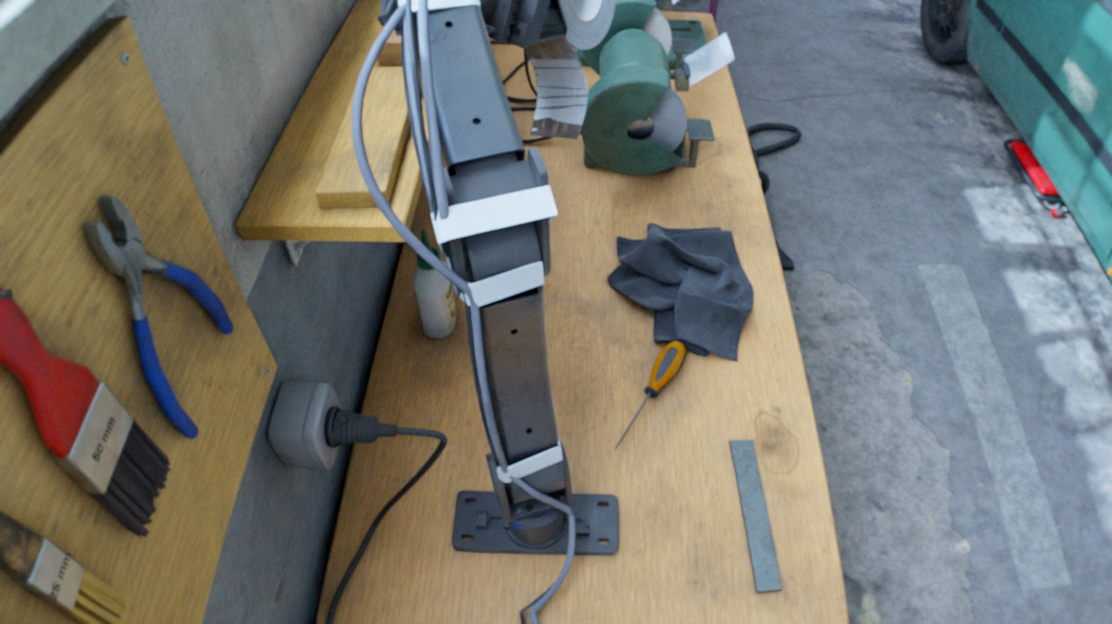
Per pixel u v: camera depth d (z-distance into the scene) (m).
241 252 0.587
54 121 0.311
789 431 0.884
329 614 0.727
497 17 0.698
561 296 1.044
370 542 0.793
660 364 0.920
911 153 2.771
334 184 0.566
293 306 0.713
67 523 0.325
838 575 0.752
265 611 0.629
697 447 0.873
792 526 0.797
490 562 0.778
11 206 0.284
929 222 2.482
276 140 0.647
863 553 1.660
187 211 0.459
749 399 0.919
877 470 1.818
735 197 1.190
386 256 1.074
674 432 0.888
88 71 0.334
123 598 0.371
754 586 0.750
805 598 0.737
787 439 0.876
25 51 0.269
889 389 1.994
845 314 2.190
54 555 0.295
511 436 0.671
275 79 0.633
